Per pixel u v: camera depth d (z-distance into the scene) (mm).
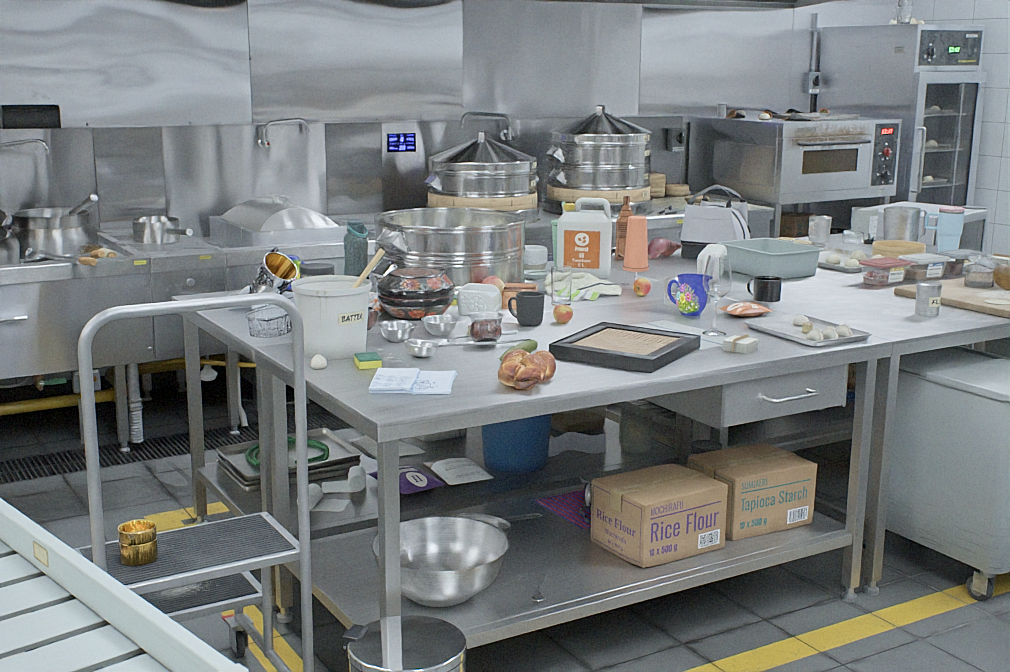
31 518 4191
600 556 3363
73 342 4630
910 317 3729
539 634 3378
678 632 3398
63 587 1588
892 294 4087
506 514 3663
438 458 4164
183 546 2720
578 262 4308
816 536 3520
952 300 3888
